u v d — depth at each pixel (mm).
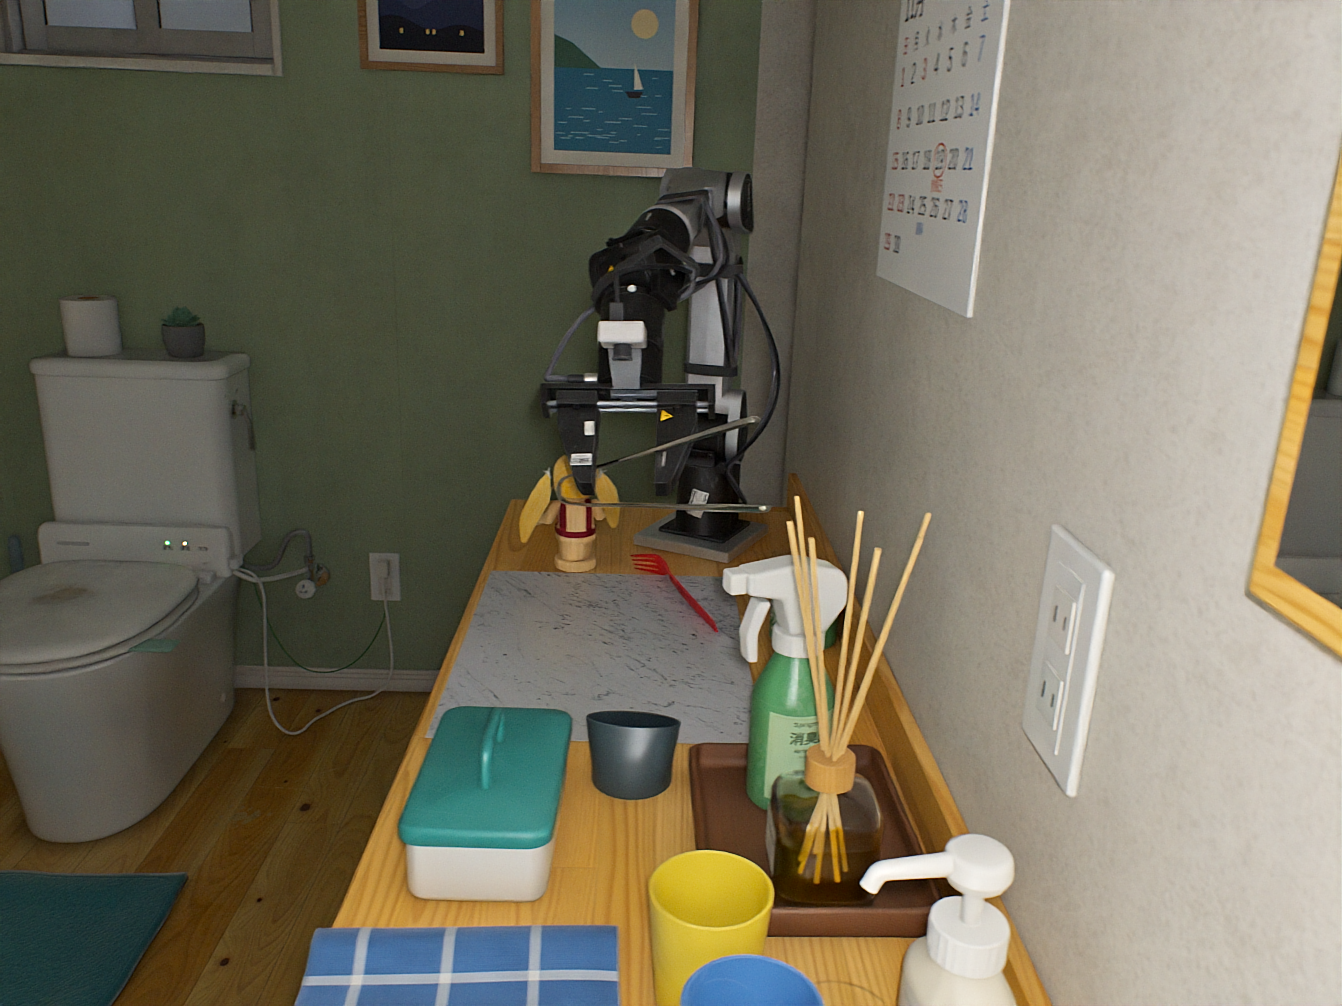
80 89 2200
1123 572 483
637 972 622
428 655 2602
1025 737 598
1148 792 454
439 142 2248
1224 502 401
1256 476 381
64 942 1740
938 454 790
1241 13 399
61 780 1936
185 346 2220
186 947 1753
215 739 2376
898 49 938
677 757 852
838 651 1053
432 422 2428
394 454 2449
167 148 2239
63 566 2128
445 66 2185
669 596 1169
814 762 662
